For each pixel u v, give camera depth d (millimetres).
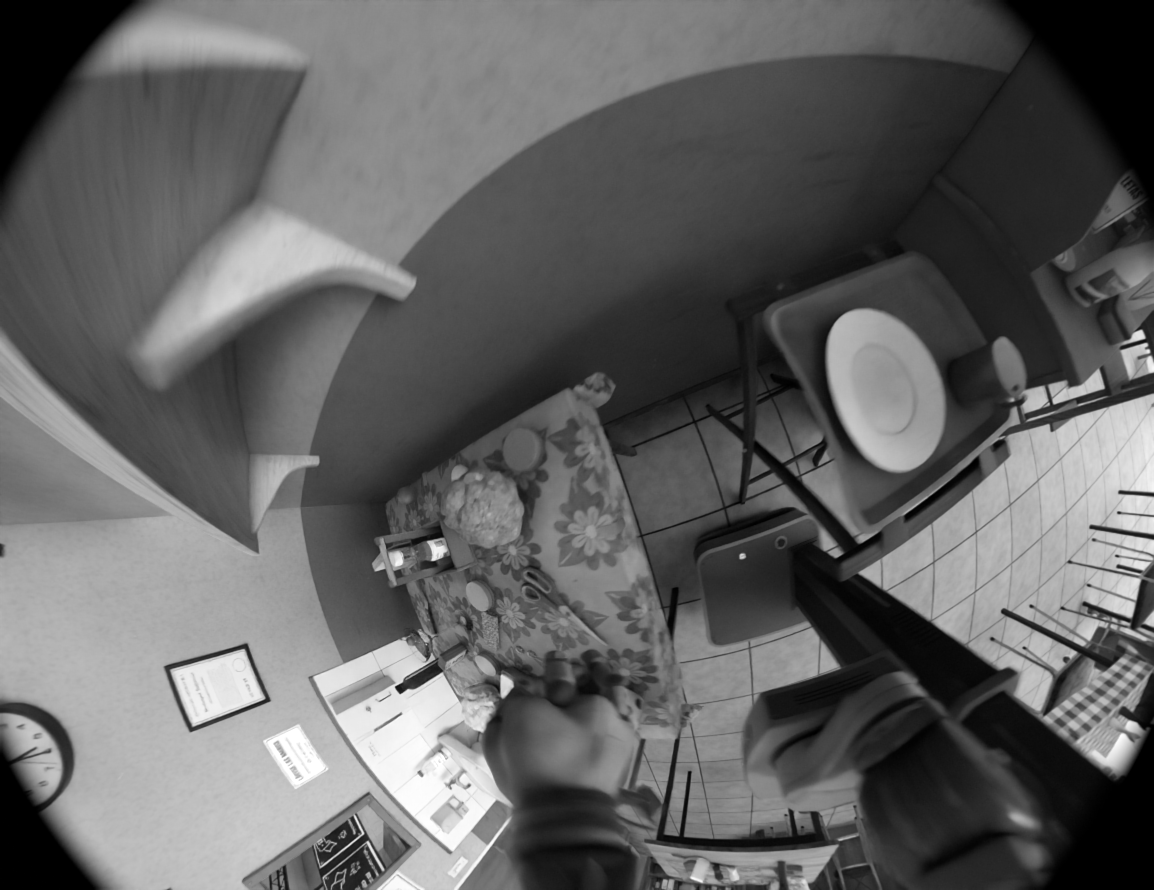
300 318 142
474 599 480
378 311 205
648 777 885
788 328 215
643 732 318
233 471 145
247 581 333
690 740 825
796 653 663
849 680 125
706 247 242
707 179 131
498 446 471
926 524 109
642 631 343
